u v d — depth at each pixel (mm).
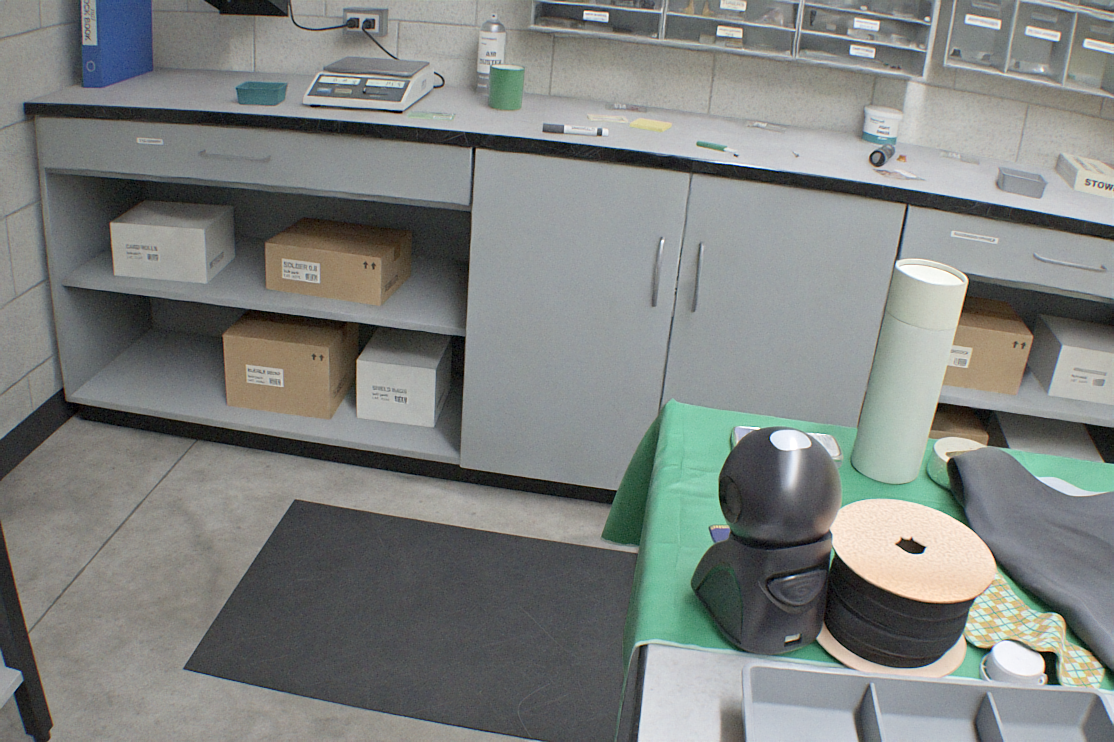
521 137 2024
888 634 672
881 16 2143
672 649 703
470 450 2368
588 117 2246
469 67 2484
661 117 2339
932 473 944
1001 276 2001
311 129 2075
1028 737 628
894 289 874
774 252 2057
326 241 2389
